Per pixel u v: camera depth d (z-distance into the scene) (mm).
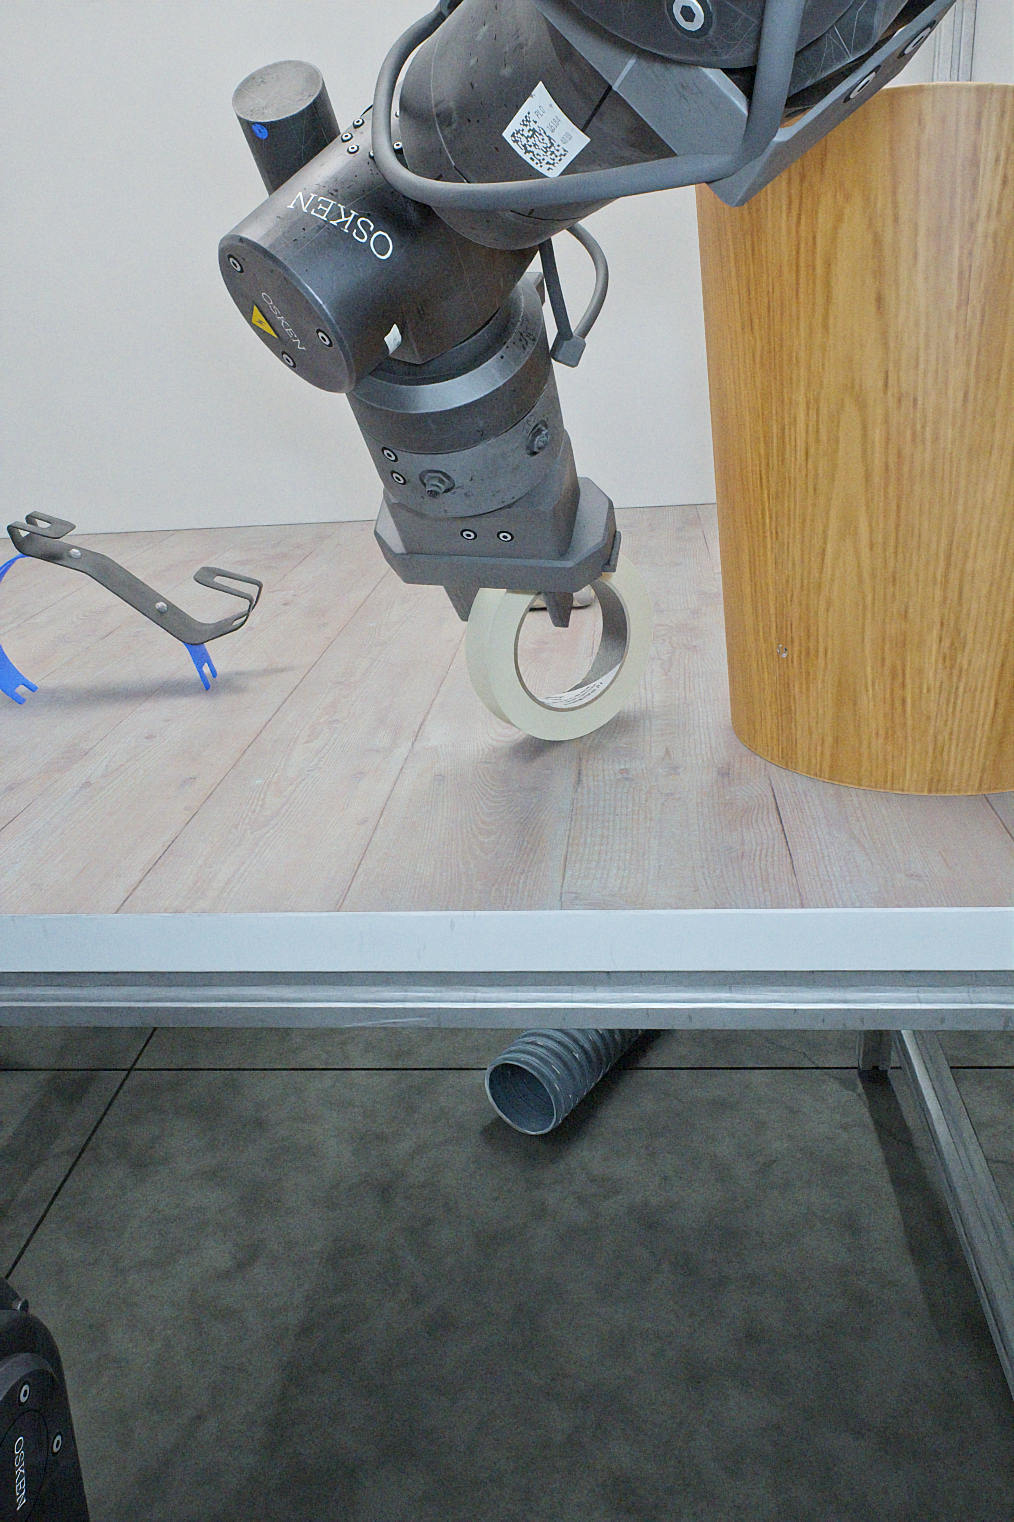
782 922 487
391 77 338
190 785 650
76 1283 1305
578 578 564
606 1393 1132
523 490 503
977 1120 1449
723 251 538
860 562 536
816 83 247
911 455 505
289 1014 544
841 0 174
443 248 399
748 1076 1557
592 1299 1237
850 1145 1424
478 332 439
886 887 495
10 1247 1362
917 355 486
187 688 813
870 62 205
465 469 479
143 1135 1529
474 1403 1132
